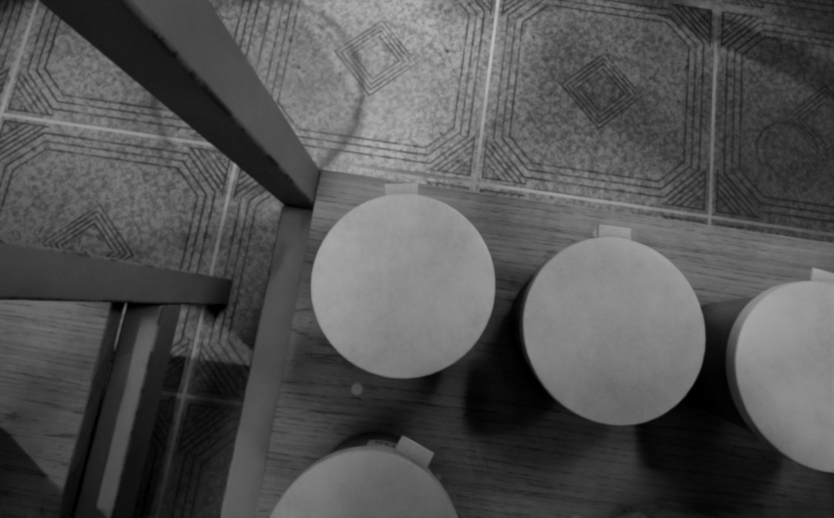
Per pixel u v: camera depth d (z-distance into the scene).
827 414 0.272
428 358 0.271
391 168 0.573
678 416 0.358
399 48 0.601
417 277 0.279
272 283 0.383
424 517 0.256
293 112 0.581
